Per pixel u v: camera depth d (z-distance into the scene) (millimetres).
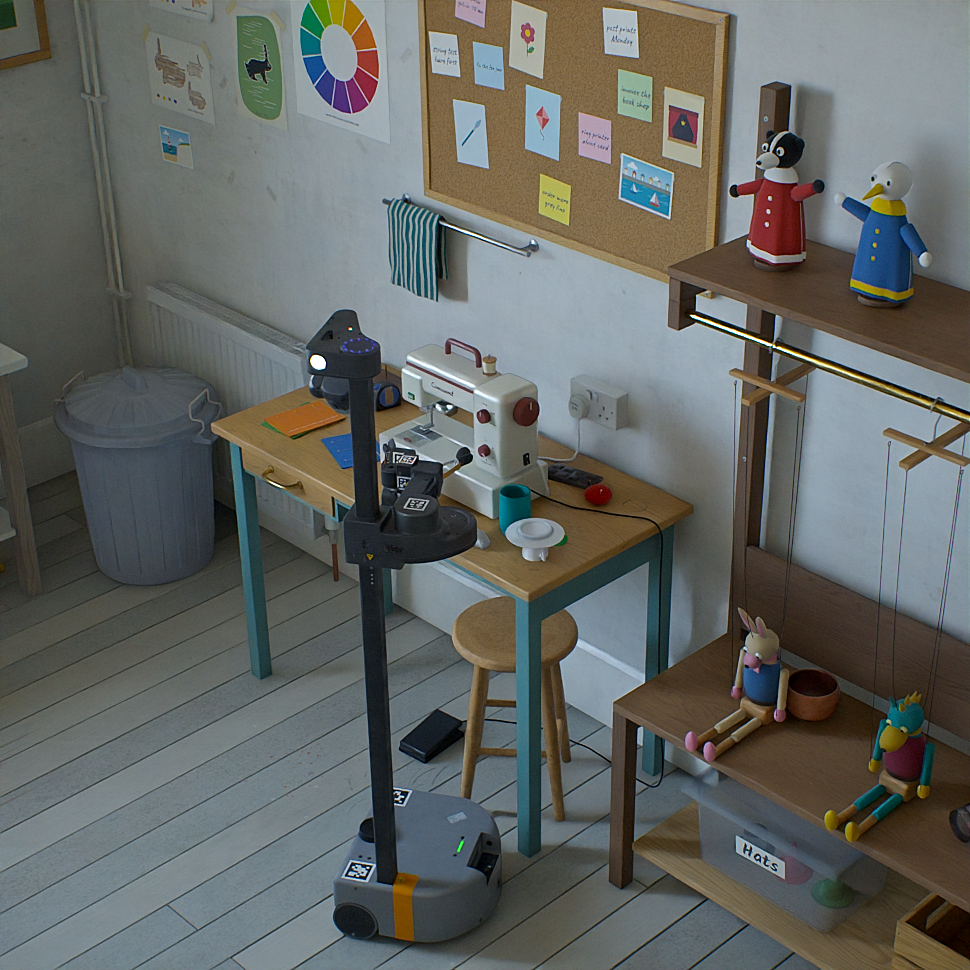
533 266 4255
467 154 4264
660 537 4127
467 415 4507
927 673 3715
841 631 3848
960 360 3108
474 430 4041
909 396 3194
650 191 3881
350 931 3980
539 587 3819
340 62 4500
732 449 3997
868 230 3267
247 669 4882
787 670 3735
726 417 3975
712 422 4012
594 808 4361
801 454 3854
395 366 4787
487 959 3928
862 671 3846
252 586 4692
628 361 4137
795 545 3962
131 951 3964
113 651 4965
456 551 3485
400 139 4441
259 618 4751
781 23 3492
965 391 3488
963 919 3786
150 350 5689
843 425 3740
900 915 3855
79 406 5052
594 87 3893
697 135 3730
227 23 4784
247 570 4678
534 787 4118
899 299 3280
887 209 3226
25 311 5548
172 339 5381
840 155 3503
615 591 4462
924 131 3346
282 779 4474
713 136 3694
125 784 4465
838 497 3821
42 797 4426
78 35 5336
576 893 4104
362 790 4435
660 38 3711
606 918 4032
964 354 3129
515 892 4110
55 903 4099
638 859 4200
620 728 3899
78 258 5614
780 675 3741
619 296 4082
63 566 5350
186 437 5050
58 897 4116
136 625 5074
